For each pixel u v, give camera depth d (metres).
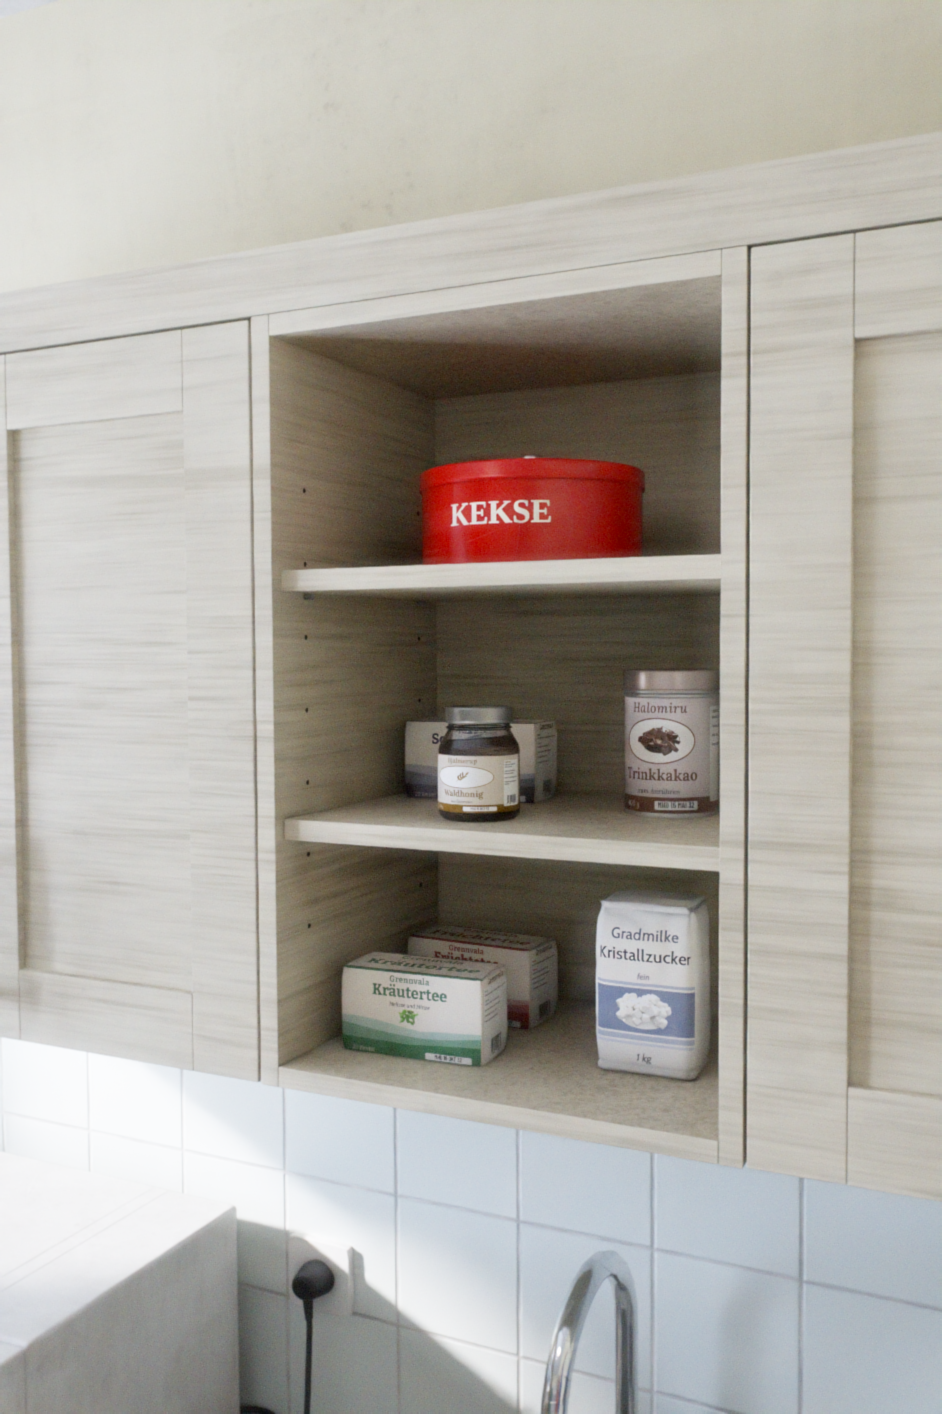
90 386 1.126
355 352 1.102
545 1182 1.326
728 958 0.896
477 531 1.031
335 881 1.149
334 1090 1.046
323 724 1.126
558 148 1.274
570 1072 1.052
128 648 1.130
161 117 1.486
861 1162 0.862
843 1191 1.192
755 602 0.877
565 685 1.263
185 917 1.116
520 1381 1.349
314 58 1.392
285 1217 1.473
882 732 0.851
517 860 1.294
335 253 0.987
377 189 1.365
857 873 0.862
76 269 1.552
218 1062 1.097
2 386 1.171
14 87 1.583
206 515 1.077
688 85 1.214
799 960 0.874
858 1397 1.194
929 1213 1.158
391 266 0.977
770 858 0.880
